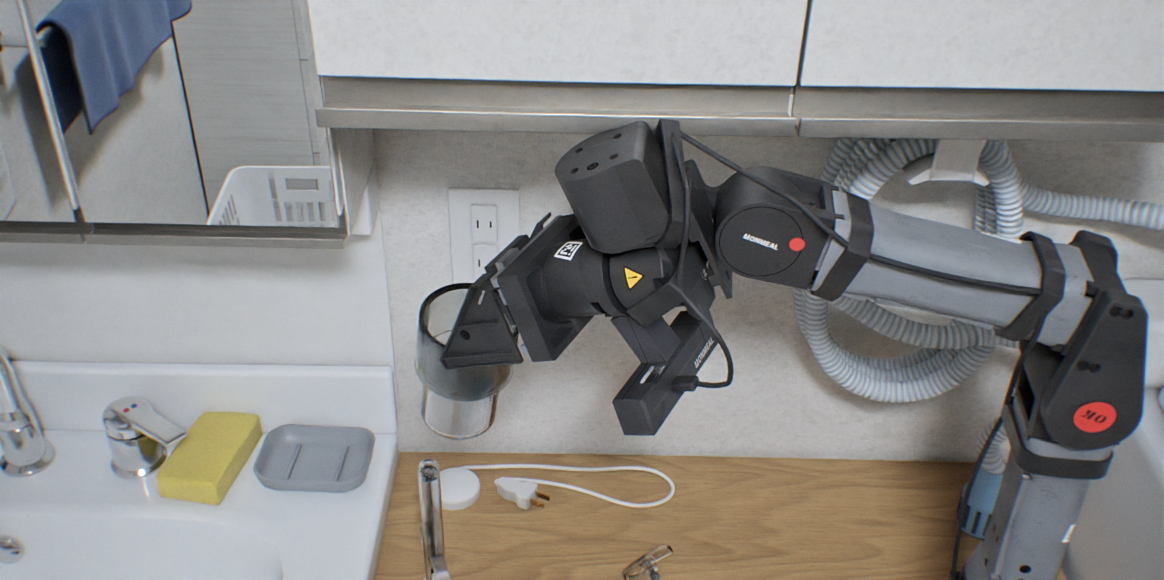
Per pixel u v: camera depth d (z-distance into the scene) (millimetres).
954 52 783
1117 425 781
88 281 1174
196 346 1222
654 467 1288
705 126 793
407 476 1269
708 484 1268
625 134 757
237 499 1181
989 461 1162
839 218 743
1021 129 795
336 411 1245
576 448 1311
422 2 762
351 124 792
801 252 755
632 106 821
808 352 1233
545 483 1259
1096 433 786
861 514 1238
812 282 773
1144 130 796
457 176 1110
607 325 1212
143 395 1231
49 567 1195
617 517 1225
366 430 1237
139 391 1228
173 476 1162
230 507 1172
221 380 1220
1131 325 735
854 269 742
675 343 833
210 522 1160
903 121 792
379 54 783
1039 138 799
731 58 784
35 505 1170
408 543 1189
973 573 938
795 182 776
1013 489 868
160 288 1179
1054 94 817
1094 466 816
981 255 750
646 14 766
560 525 1213
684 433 1299
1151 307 1078
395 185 1116
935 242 752
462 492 1230
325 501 1181
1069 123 793
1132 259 1165
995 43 779
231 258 1159
